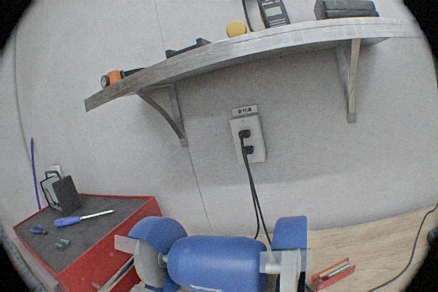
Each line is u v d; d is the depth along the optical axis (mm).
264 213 654
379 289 266
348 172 525
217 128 626
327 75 477
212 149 651
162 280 399
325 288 348
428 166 407
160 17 580
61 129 937
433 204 414
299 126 543
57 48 801
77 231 562
